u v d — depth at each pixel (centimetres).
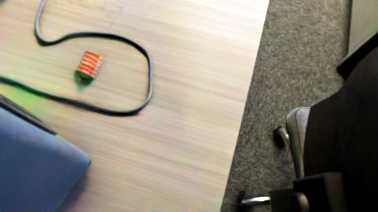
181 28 38.6
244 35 38.6
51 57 36.1
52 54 36.3
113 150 31.8
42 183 22.1
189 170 31.3
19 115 19.1
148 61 36.0
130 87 34.9
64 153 23.1
